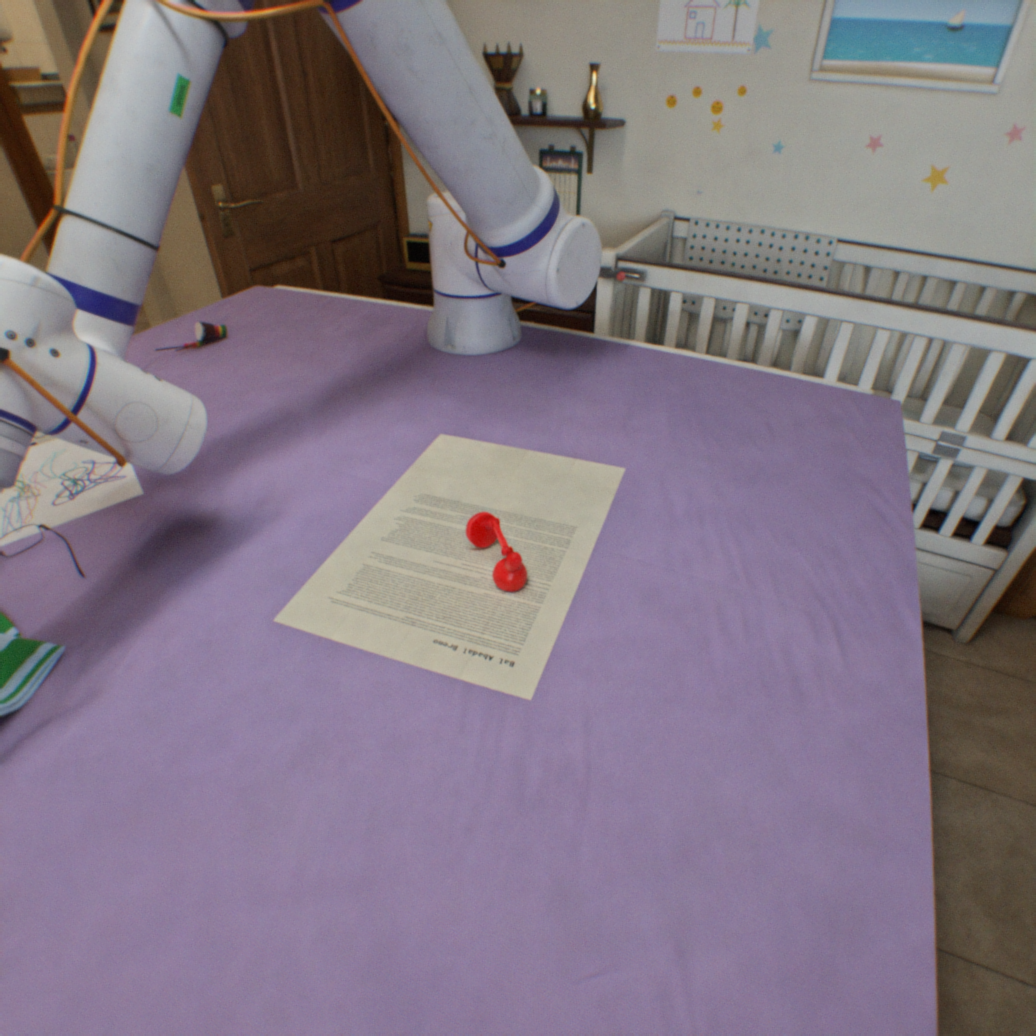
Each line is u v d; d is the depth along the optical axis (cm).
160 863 42.9
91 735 51.1
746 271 195.5
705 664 58.9
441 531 74.7
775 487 83.2
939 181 161.8
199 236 295.0
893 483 84.6
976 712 152.3
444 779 49.2
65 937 38.5
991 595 158.0
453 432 93.8
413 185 231.8
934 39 143.4
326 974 37.7
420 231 242.9
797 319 197.0
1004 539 150.8
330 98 193.2
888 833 45.3
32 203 335.3
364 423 96.0
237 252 179.1
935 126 154.8
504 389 105.8
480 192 82.8
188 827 45.1
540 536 74.1
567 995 37.1
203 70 60.2
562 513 77.8
